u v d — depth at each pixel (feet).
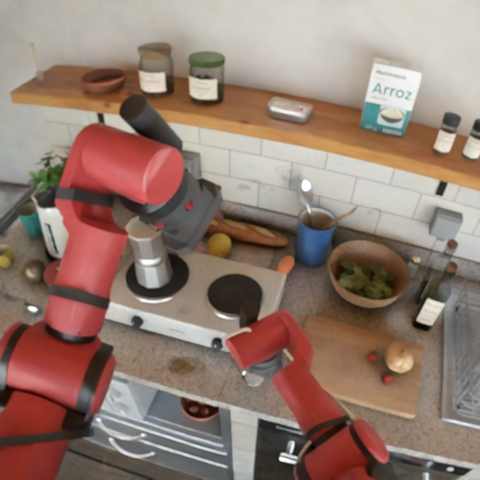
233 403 3.331
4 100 4.140
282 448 3.963
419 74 2.810
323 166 4.001
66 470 5.494
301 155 3.964
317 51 3.196
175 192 1.595
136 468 5.668
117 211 4.664
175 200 1.624
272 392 3.432
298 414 2.185
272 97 3.456
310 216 4.207
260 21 3.095
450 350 3.887
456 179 3.036
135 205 1.593
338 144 3.064
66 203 1.415
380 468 1.838
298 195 4.140
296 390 2.206
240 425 3.845
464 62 2.974
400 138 3.216
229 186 4.441
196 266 3.898
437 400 3.536
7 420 1.329
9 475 1.235
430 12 2.758
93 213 1.542
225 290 3.706
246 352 2.315
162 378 3.397
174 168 1.425
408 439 3.280
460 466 3.397
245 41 3.249
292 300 4.081
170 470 5.718
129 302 3.548
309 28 3.064
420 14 2.788
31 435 1.319
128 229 3.240
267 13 3.035
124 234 1.503
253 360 2.359
